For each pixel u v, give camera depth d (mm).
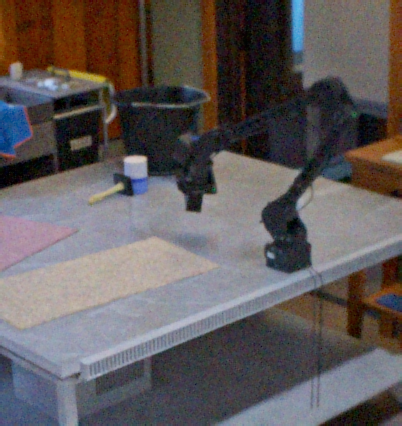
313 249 3419
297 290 3234
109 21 5051
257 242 3489
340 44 4859
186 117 4034
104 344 2890
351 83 4882
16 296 3182
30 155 4301
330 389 3798
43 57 4881
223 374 3931
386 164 3905
